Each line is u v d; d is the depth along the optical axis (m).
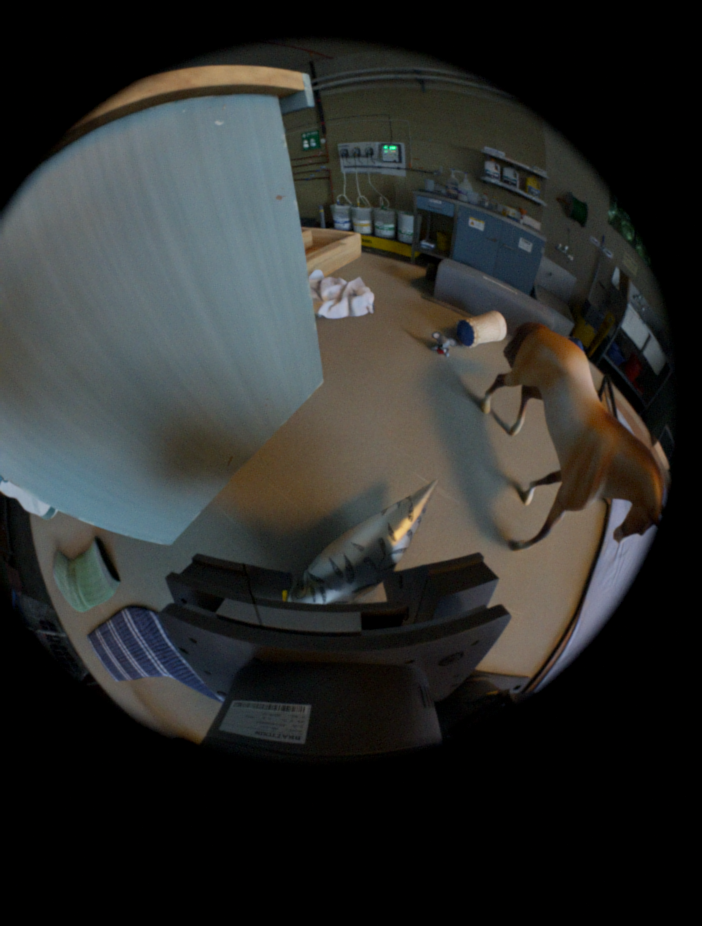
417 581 0.072
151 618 0.115
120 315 0.074
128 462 0.107
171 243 0.075
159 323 0.093
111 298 0.067
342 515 0.176
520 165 0.641
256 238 0.108
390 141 1.427
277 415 0.214
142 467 0.117
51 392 0.056
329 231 0.432
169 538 0.162
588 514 0.105
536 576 0.099
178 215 0.069
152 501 0.133
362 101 0.994
